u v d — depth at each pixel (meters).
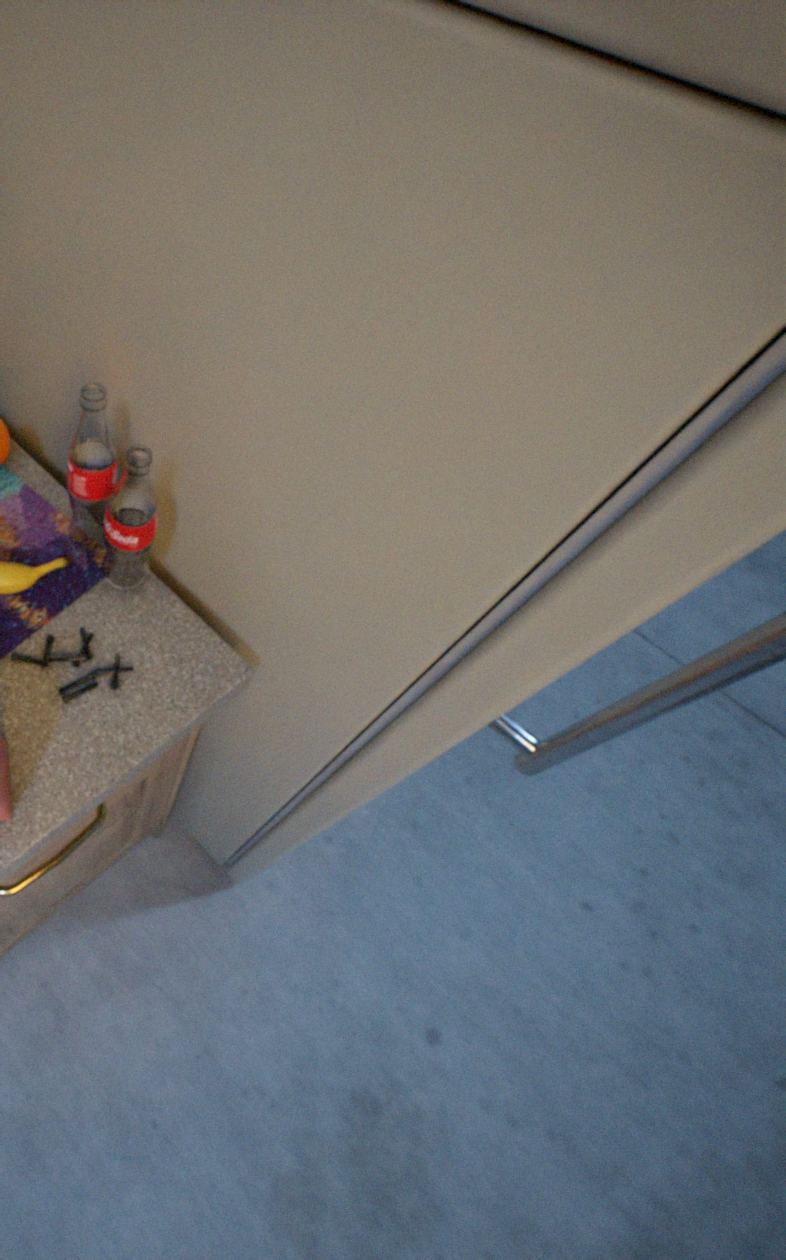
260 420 0.440
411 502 0.378
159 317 0.460
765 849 1.388
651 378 0.250
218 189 0.356
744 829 1.409
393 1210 1.107
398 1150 1.147
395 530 0.401
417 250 0.291
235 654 0.579
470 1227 1.096
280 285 0.361
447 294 0.292
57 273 0.529
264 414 0.433
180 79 0.335
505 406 0.301
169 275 0.427
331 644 0.532
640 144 0.214
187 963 1.293
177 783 1.005
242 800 0.962
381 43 0.255
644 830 1.410
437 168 0.265
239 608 0.620
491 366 0.295
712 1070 1.199
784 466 0.233
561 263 0.251
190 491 0.565
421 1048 1.220
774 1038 1.222
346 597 0.479
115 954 1.303
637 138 0.214
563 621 0.344
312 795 0.753
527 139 0.237
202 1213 1.108
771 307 0.212
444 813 1.432
